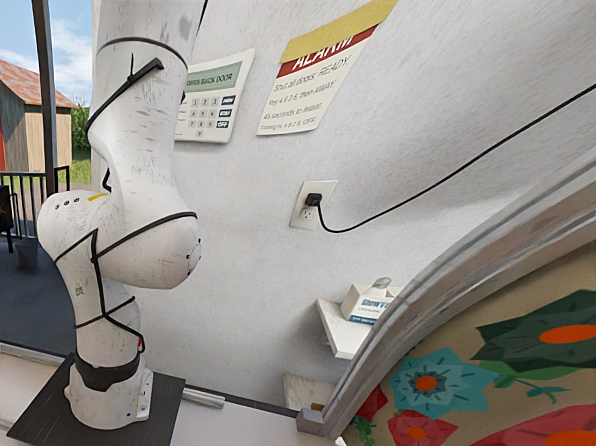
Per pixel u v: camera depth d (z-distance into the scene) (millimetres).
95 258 417
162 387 705
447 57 689
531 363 416
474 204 758
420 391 481
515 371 421
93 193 434
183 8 317
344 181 766
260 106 743
